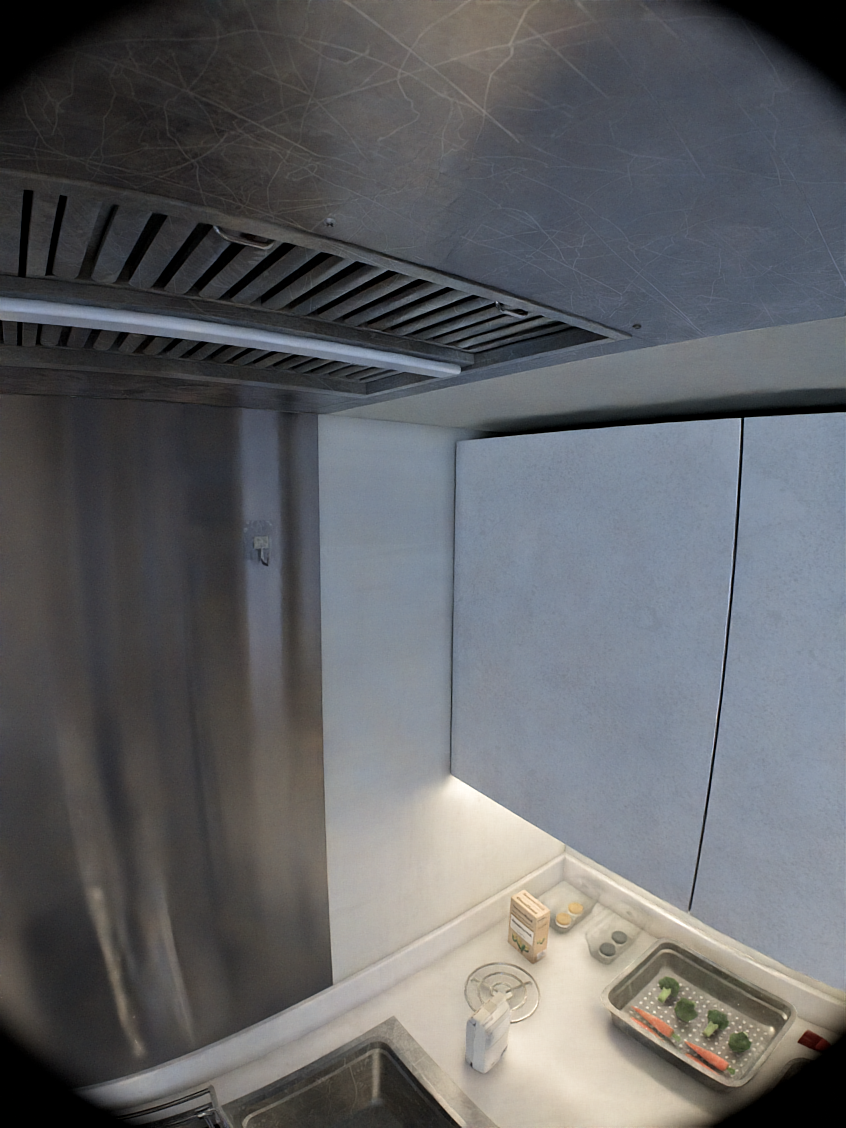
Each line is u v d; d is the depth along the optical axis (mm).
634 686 776
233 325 387
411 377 596
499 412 828
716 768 684
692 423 681
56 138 154
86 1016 719
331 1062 896
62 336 465
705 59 122
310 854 942
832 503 560
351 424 905
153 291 340
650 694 756
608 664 808
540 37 121
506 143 171
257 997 902
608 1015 1003
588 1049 927
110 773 727
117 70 126
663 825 749
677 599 716
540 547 895
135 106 144
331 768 955
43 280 303
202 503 769
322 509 889
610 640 803
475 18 116
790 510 596
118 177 183
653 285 296
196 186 195
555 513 866
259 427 807
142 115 149
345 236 244
